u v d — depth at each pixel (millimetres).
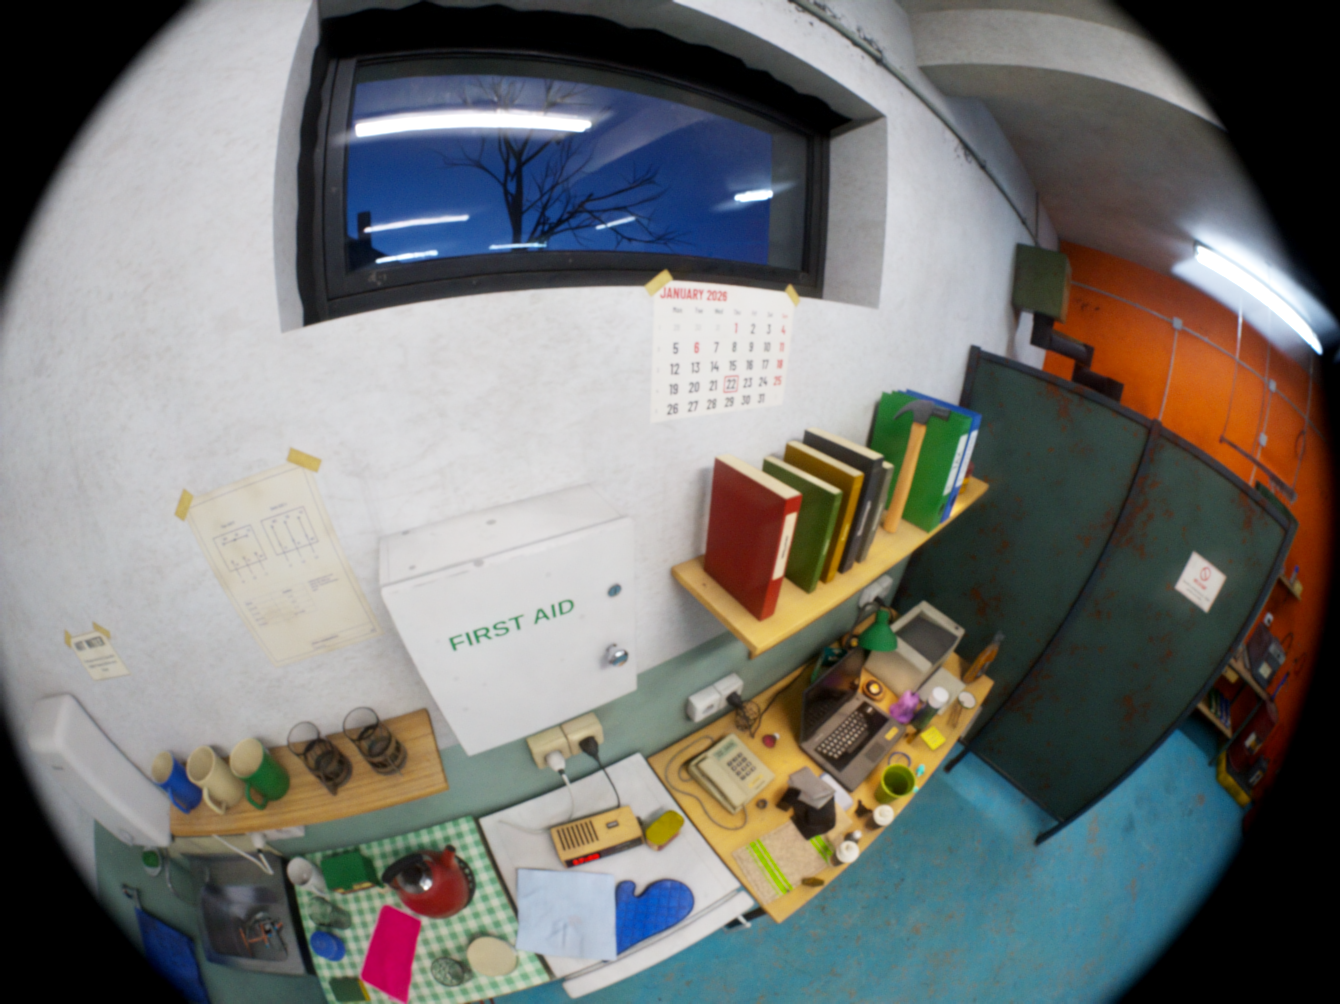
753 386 720
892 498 891
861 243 799
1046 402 1022
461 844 763
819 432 766
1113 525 858
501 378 490
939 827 1314
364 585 495
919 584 1681
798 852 846
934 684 1300
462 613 452
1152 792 793
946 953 718
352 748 527
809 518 688
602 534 514
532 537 494
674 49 453
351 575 477
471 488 531
